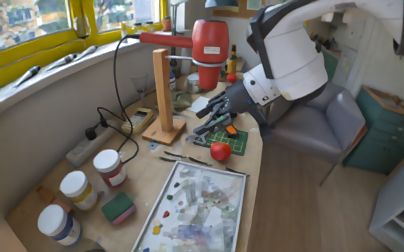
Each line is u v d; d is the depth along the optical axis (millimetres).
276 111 1211
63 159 479
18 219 277
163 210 381
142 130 637
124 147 555
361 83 1384
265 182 1360
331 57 2203
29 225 277
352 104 1081
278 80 275
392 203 827
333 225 1009
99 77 594
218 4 560
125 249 298
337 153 1090
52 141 444
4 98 249
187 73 1142
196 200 410
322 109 1452
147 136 583
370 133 1197
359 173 1413
